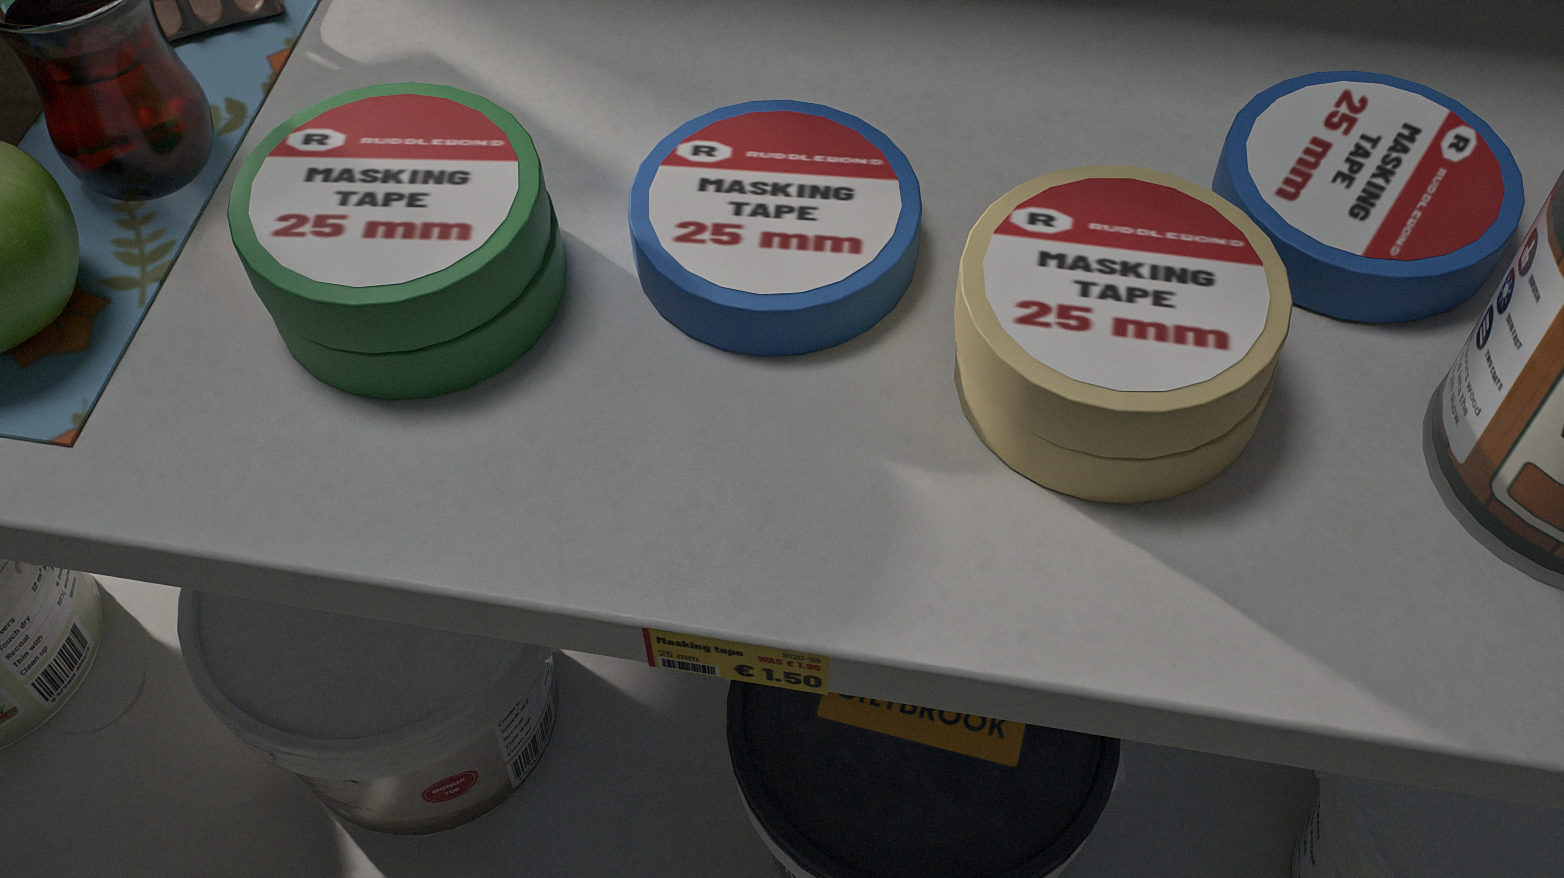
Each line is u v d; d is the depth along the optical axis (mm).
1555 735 435
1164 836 1056
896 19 622
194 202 563
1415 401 505
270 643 931
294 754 895
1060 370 451
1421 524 477
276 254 482
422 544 477
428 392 508
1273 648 452
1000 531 478
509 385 514
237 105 593
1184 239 481
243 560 476
